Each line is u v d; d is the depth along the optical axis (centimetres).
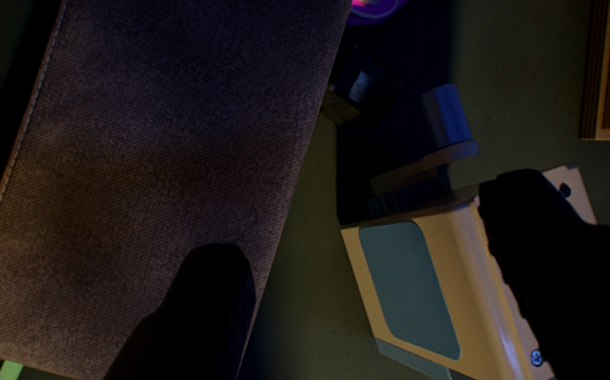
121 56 14.5
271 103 14.7
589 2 26.1
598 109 26.0
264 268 14.7
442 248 13.4
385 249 17.1
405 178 18.1
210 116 14.6
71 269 14.3
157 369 6.1
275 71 14.7
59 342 14.3
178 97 14.5
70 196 14.4
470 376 14.0
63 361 14.4
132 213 14.4
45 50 14.5
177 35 14.6
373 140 21.7
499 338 12.4
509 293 12.4
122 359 6.5
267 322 20.8
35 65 15.8
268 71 14.7
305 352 21.8
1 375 15.6
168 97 14.5
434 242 13.8
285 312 21.1
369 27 20.7
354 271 20.9
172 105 14.5
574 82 26.5
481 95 23.9
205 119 14.6
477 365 13.4
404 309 17.0
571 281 5.1
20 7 15.4
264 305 20.6
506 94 24.6
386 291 18.1
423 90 22.4
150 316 7.3
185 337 6.6
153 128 14.5
